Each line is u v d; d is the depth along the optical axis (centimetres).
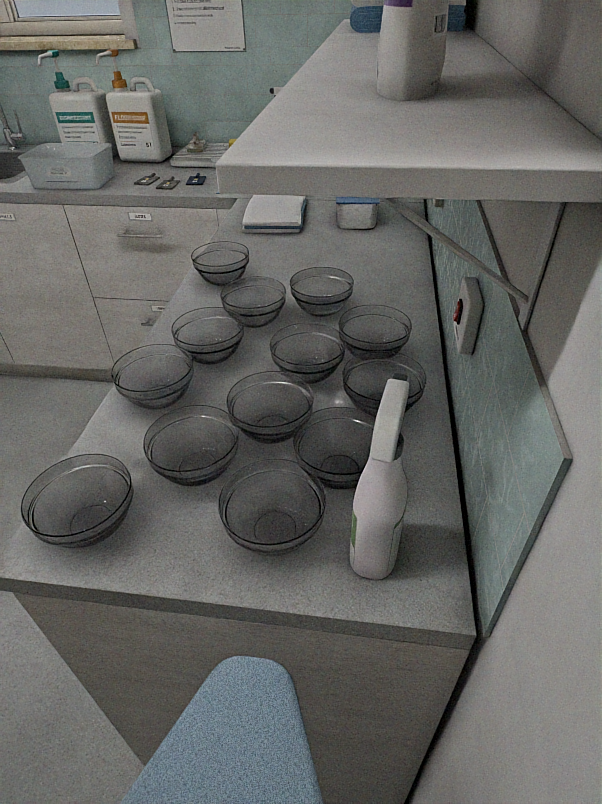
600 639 33.2
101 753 129.0
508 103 48.6
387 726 81.6
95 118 198.0
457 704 72.6
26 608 71.2
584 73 42.7
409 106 48.6
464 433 77.9
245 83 205.9
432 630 59.7
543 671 42.2
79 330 219.8
